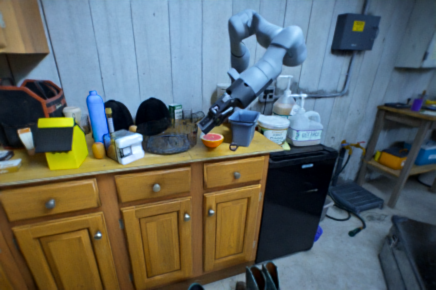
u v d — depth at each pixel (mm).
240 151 1038
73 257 953
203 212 1116
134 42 1261
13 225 838
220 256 1257
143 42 1273
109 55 1244
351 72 1805
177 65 1380
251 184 1148
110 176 887
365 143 2248
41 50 1045
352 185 2326
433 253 1181
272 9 1436
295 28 556
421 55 1770
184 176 975
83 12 1135
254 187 1141
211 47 1405
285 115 1498
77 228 906
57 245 907
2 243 851
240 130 1051
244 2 1365
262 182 1167
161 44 1307
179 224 1077
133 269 1086
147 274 1144
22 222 845
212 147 1074
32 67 1154
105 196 913
